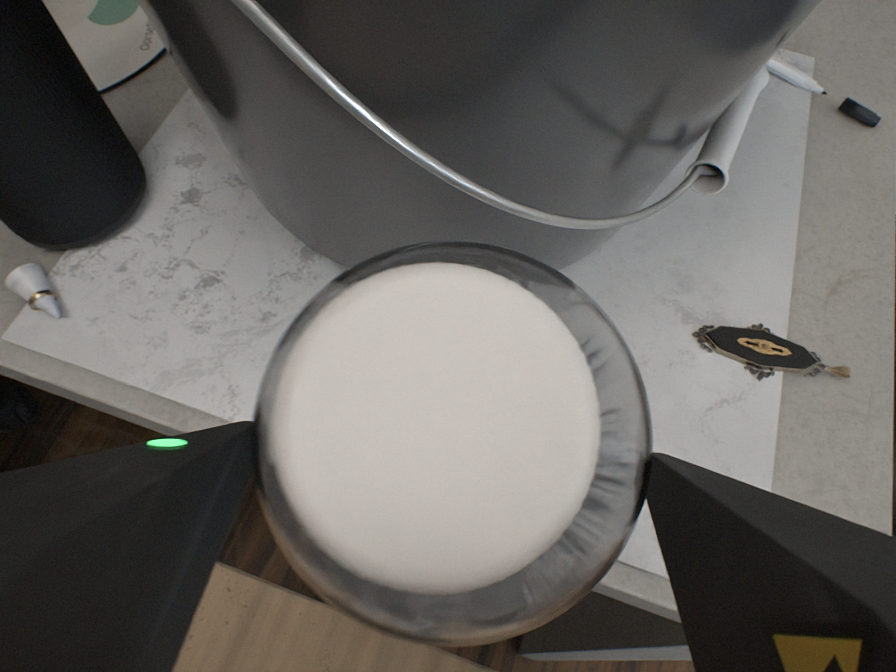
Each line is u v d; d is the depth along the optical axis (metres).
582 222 0.197
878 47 0.461
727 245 0.368
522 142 0.200
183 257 0.342
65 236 0.325
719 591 0.073
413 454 0.055
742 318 0.346
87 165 0.304
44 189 0.298
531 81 0.173
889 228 0.386
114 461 0.073
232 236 0.350
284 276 0.340
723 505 0.074
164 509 0.069
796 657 0.057
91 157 0.305
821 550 0.061
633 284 0.352
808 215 0.386
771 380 0.331
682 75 0.186
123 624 0.061
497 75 0.170
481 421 0.055
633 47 0.166
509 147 0.202
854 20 0.473
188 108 0.389
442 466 0.054
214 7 0.174
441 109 0.184
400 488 0.054
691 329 0.341
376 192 0.236
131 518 0.061
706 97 0.209
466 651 0.922
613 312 0.343
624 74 0.176
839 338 0.348
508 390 0.055
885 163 0.410
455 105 0.182
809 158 0.407
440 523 0.053
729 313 0.347
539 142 0.201
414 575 0.053
